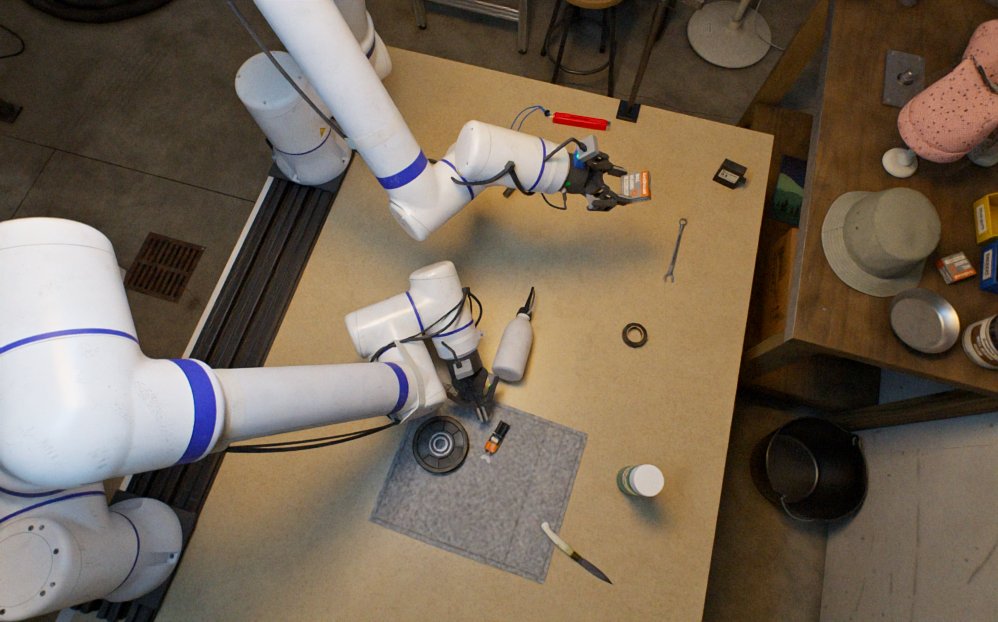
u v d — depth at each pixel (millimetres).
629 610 1139
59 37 2538
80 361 528
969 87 1077
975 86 1074
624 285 1366
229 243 2217
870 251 1150
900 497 1590
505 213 1426
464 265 1380
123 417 536
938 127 1123
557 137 1500
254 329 1282
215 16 2583
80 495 948
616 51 2535
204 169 2324
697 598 1147
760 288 1916
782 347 1328
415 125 1509
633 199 1081
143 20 2572
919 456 1559
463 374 1078
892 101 1361
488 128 905
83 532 915
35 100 2427
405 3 2616
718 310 1347
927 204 1141
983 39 1301
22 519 886
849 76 1394
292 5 735
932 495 1473
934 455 1504
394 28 2568
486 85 1553
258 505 1198
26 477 507
